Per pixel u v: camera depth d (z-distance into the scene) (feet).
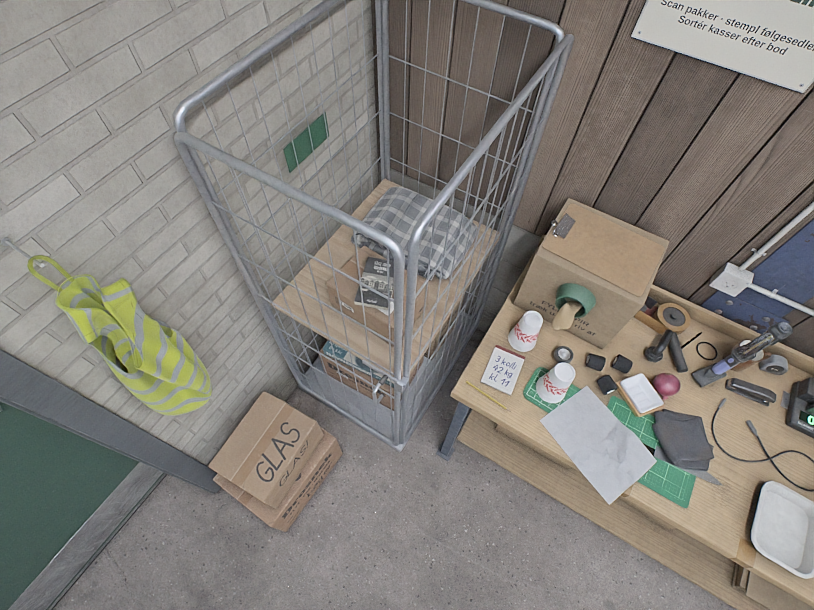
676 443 4.526
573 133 4.585
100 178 3.080
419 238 2.642
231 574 6.460
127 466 6.190
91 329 2.972
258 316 5.684
